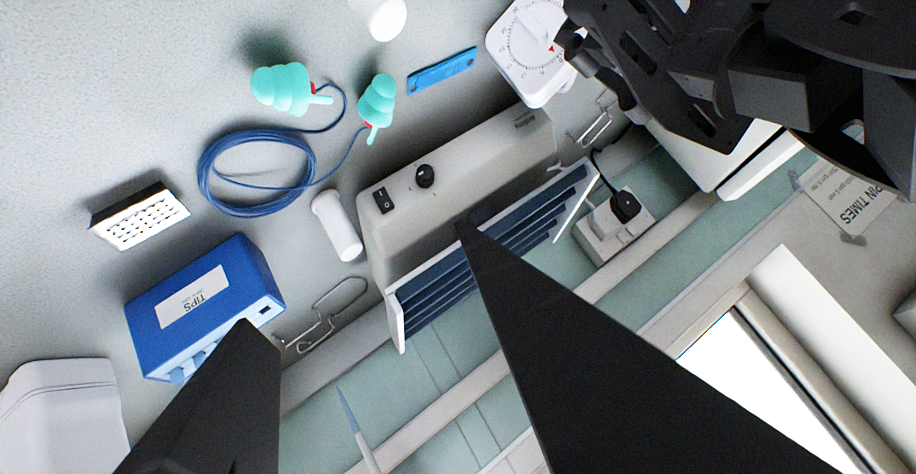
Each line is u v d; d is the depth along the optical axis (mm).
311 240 434
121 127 229
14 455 295
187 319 326
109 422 341
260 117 280
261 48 245
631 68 206
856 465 823
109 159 238
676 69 208
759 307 902
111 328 345
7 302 266
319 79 287
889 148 143
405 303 417
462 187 426
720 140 249
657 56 209
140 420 496
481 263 50
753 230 822
